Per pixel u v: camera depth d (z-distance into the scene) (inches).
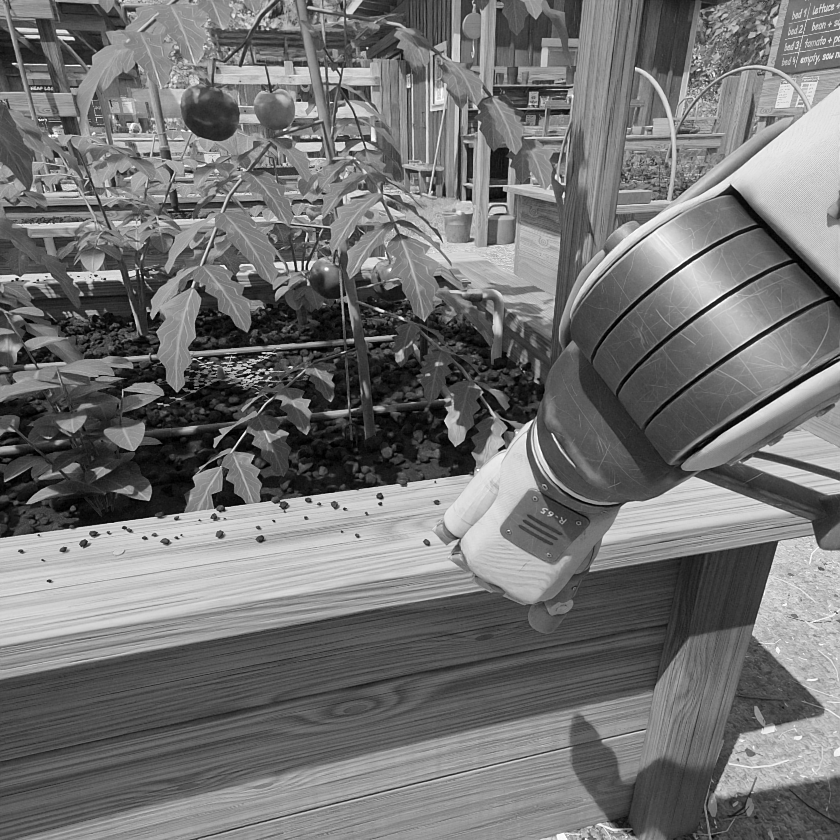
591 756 32.22
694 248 7.41
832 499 9.78
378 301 66.88
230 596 18.61
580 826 34.69
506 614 26.41
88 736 23.79
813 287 7.23
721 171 8.61
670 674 29.18
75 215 137.33
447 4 328.71
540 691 29.07
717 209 7.58
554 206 141.87
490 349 51.17
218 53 391.97
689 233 7.48
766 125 208.72
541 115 342.18
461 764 29.93
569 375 9.97
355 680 25.93
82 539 21.36
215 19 21.41
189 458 34.70
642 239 7.85
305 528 21.75
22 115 29.59
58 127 417.67
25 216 135.27
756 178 7.52
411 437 36.43
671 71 355.75
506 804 32.21
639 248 7.64
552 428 10.28
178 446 35.94
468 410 28.41
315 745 26.99
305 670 25.03
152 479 32.34
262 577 19.38
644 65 351.45
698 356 7.27
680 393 7.53
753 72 208.16
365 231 106.62
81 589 19.01
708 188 8.72
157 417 39.65
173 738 24.87
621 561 21.62
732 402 7.07
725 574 26.24
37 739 23.27
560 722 30.39
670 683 29.27
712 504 22.89
